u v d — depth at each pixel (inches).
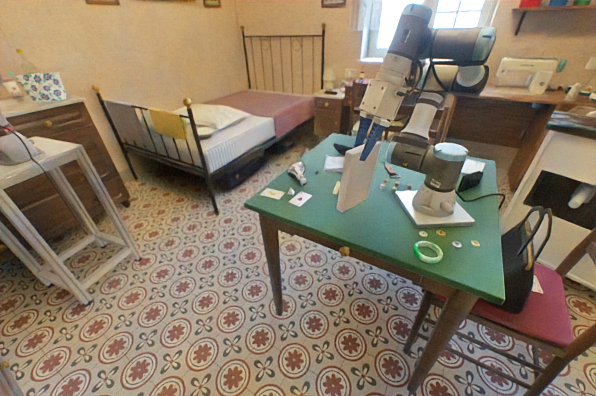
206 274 63.28
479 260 26.71
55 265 49.66
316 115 117.71
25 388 44.27
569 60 78.34
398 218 32.76
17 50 65.65
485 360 45.42
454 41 22.02
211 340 49.95
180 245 72.02
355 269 62.99
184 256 68.51
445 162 28.49
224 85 132.82
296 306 55.32
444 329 30.60
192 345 49.29
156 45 99.25
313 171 43.84
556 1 70.42
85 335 51.63
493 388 41.98
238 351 48.09
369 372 44.49
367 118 26.26
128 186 100.11
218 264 65.81
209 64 121.78
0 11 65.16
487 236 29.56
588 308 52.70
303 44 118.27
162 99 106.94
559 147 48.63
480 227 30.85
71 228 79.90
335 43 110.84
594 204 60.29
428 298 36.99
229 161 82.85
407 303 55.01
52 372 46.21
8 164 42.97
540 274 38.52
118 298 58.48
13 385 39.43
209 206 87.13
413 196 33.93
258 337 50.12
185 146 77.28
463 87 28.26
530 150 81.15
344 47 109.76
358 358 46.39
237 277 62.21
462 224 30.97
